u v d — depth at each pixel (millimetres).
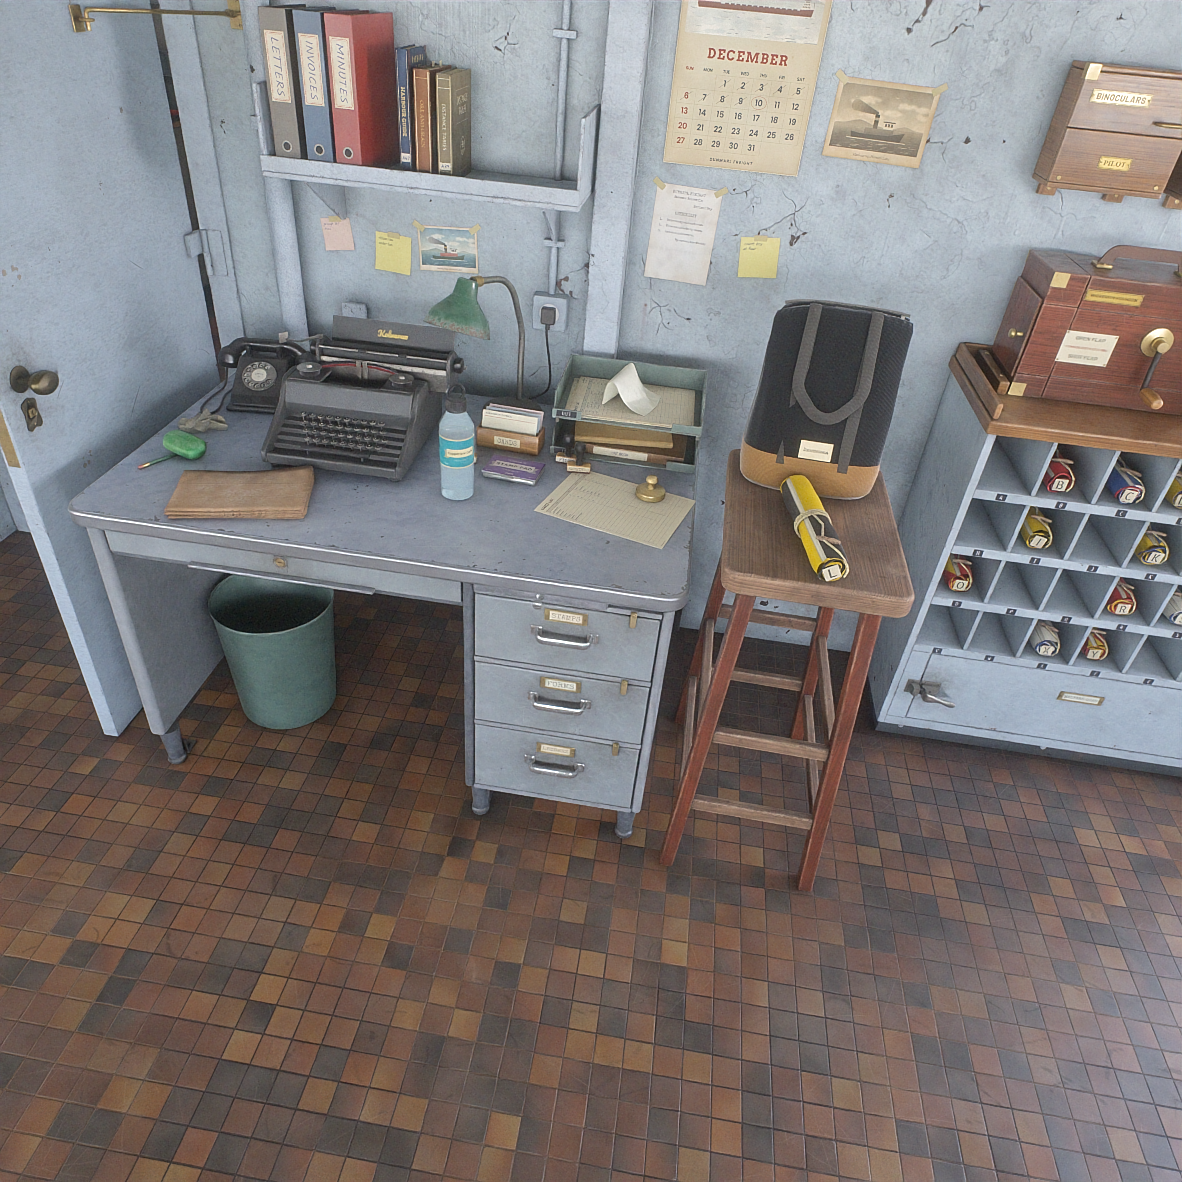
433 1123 1480
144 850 1873
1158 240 1867
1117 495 1886
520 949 1753
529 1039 1608
